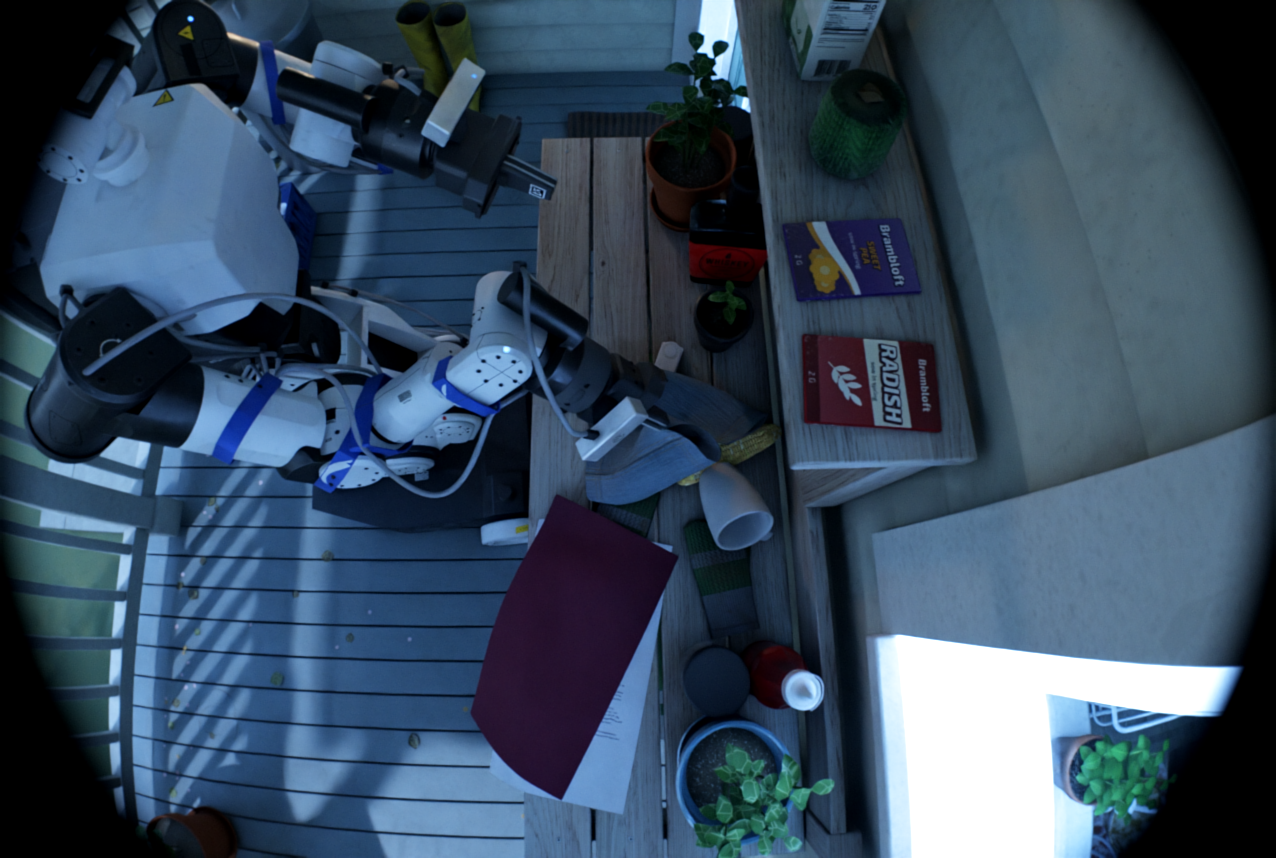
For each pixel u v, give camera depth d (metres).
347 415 0.664
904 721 0.560
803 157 0.516
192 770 1.444
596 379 0.635
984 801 0.535
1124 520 0.290
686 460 0.761
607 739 0.747
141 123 0.518
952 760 0.548
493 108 2.131
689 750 0.632
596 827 0.714
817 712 0.704
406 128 0.559
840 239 0.485
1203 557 0.236
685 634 0.788
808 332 0.464
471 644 1.577
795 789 0.535
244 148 0.594
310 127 0.560
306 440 0.630
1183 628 0.244
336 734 1.495
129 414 0.475
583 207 0.989
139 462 1.557
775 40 0.561
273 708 1.508
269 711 1.505
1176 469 0.255
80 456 0.494
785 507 1.031
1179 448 0.263
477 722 0.807
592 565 0.797
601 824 0.715
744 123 0.922
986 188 0.429
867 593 0.674
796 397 0.447
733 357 0.911
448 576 1.630
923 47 0.499
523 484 1.498
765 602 0.802
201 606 1.584
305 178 2.033
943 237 0.505
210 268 0.536
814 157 0.508
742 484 0.765
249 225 0.603
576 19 1.965
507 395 1.589
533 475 0.850
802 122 0.528
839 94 0.452
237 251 0.576
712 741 0.663
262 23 1.498
